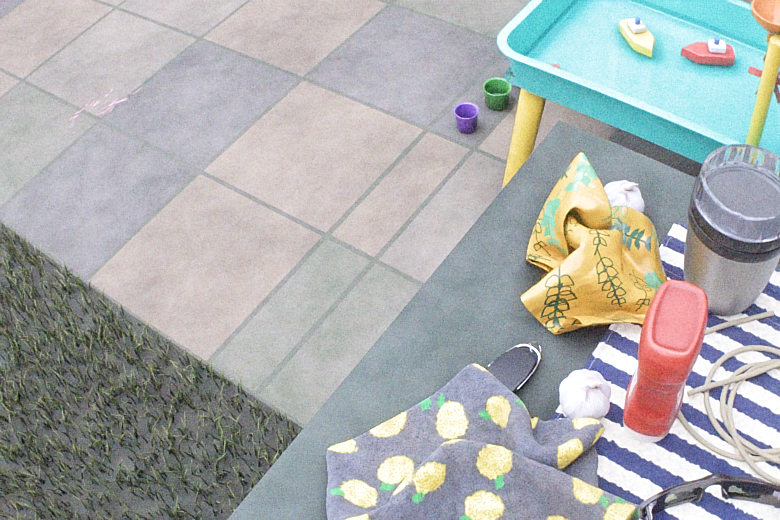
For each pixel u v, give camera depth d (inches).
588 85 69.97
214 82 103.77
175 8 115.20
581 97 72.48
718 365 32.91
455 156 92.40
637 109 69.29
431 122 96.02
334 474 30.93
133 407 76.13
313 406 74.93
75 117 102.36
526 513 28.86
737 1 76.70
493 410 31.57
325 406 33.60
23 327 82.73
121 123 100.67
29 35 115.63
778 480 29.58
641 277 35.44
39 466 72.61
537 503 28.74
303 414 74.50
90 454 71.50
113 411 75.99
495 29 105.95
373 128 96.07
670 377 26.60
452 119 96.04
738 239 29.95
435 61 102.69
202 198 91.52
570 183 35.44
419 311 36.04
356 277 83.36
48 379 78.62
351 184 90.97
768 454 30.06
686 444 31.16
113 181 94.51
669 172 39.85
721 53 75.43
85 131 100.49
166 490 70.82
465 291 36.49
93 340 79.49
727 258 30.85
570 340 34.58
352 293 82.16
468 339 35.01
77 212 92.01
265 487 31.62
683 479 30.30
